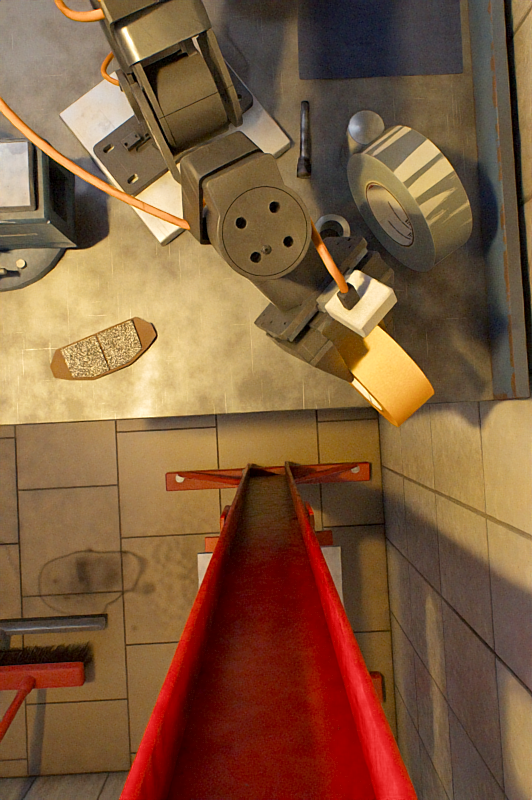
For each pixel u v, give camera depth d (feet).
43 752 4.957
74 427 5.050
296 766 0.895
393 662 4.986
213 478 4.376
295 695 1.117
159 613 5.003
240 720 1.037
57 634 4.991
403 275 2.201
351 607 5.016
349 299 1.225
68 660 4.758
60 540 5.017
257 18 2.229
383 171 1.780
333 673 1.201
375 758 0.800
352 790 0.832
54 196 2.049
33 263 2.124
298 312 1.408
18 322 2.185
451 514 3.153
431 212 1.744
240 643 1.381
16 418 2.173
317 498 5.045
